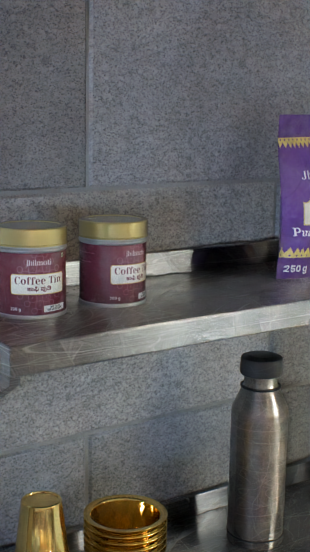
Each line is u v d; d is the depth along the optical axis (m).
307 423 1.360
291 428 1.341
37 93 1.007
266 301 0.990
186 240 1.166
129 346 0.870
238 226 1.214
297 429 1.349
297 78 1.230
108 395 1.135
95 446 1.137
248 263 1.211
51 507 0.957
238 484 1.132
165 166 1.127
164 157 1.124
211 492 1.243
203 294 1.021
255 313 0.960
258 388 1.111
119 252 0.939
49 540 0.958
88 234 0.942
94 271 0.946
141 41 1.075
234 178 1.197
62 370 1.089
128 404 1.156
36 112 1.010
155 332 0.886
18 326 0.865
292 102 1.233
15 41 0.981
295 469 1.335
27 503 0.965
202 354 1.214
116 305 0.948
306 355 1.333
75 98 1.036
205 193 1.171
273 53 1.198
